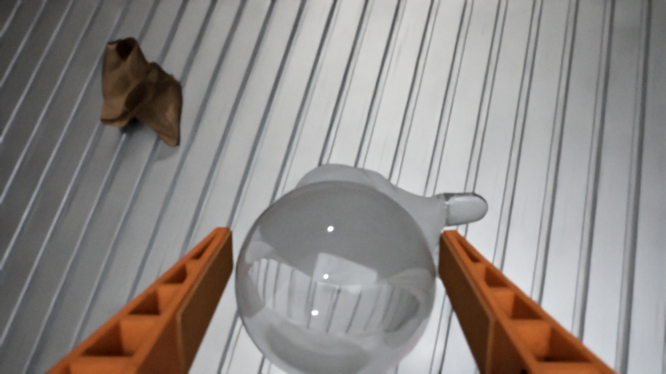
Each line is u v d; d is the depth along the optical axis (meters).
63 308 0.545
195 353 0.116
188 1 0.690
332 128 0.596
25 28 0.692
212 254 0.136
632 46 0.573
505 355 0.098
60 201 0.591
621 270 0.491
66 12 0.695
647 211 0.507
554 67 0.576
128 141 0.623
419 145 0.562
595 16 0.593
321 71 0.611
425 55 0.615
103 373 0.086
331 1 0.646
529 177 0.534
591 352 0.090
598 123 0.559
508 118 0.561
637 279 0.486
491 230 0.520
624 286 0.497
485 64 0.588
